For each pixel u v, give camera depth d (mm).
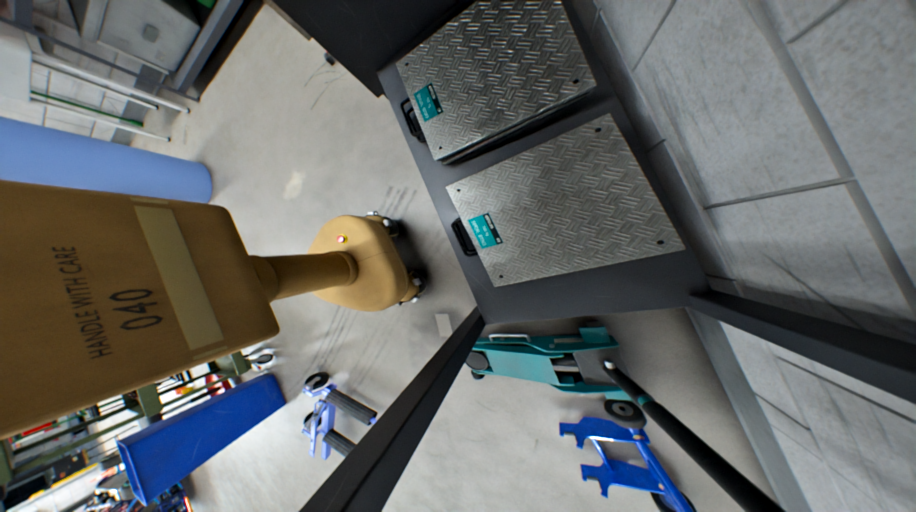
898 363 178
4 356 184
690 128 337
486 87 455
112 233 262
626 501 684
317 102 1005
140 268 267
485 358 736
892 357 184
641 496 664
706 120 308
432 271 868
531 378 650
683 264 408
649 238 377
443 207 596
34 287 208
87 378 209
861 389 269
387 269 635
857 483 328
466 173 557
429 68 500
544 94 414
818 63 192
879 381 190
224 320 309
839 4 173
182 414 1179
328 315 1180
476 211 499
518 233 467
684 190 403
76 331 215
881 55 163
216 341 293
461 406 896
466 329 520
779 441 452
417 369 968
